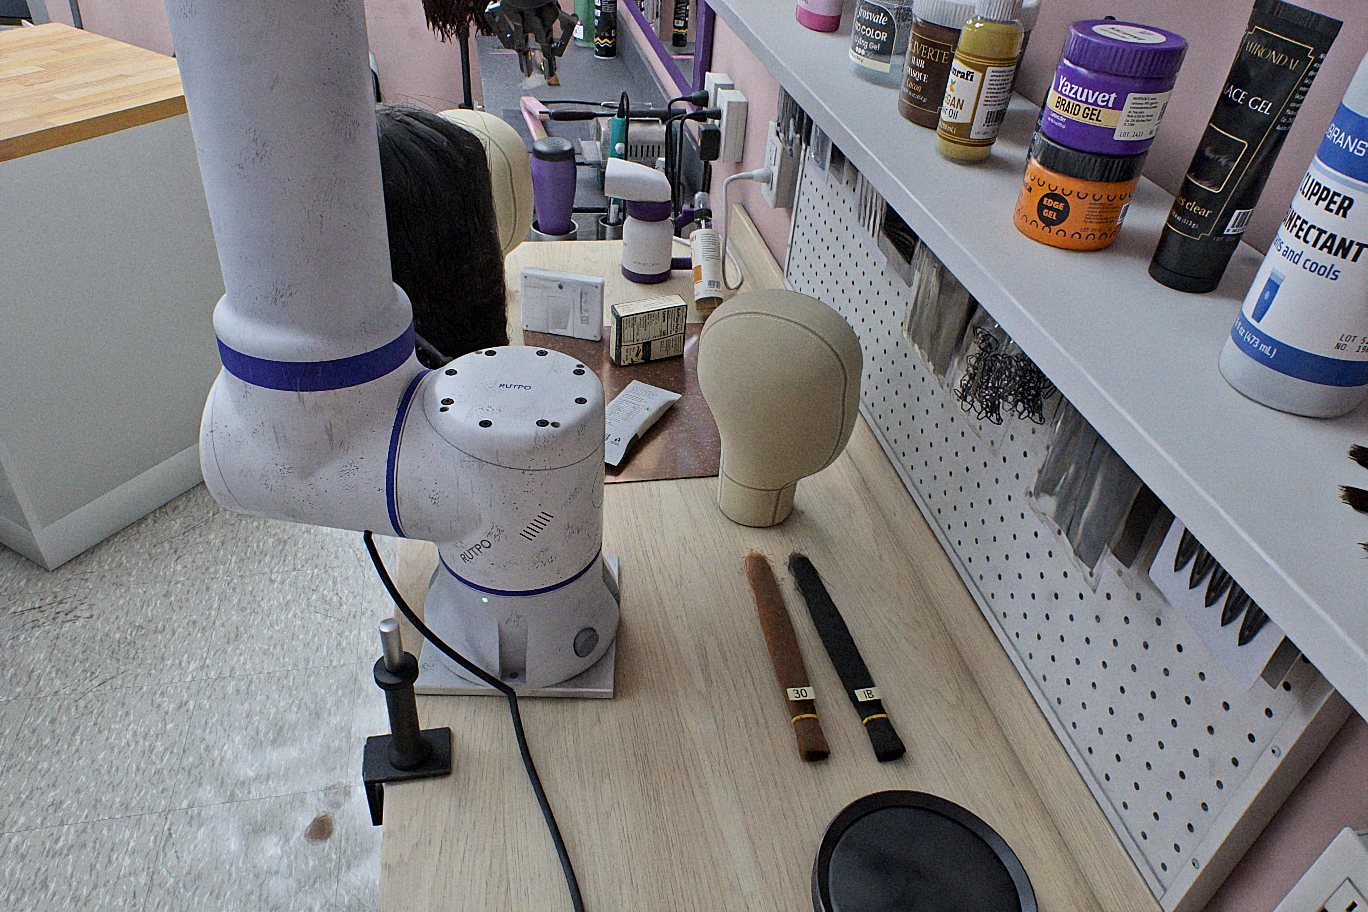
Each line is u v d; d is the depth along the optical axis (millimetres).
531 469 795
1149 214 661
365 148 729
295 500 840
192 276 2257
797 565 1097
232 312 775
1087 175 572
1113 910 793
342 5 667
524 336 1479
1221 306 554
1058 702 836
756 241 1662
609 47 2868
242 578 2234
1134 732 737
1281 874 643
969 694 983
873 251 1108
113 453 2239
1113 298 552
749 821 849
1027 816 875
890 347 1125
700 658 994
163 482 2389
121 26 3273
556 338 1481
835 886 790
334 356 769
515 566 856
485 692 931
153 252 2150
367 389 802
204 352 2360
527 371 856
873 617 1060
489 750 887
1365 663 339
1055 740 860
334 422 801
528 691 932
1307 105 585
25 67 2137
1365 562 380
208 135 687
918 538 1104
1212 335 524
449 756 869
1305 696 577
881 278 1137
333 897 1658
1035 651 864
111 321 2120
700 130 1757
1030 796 892
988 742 937
